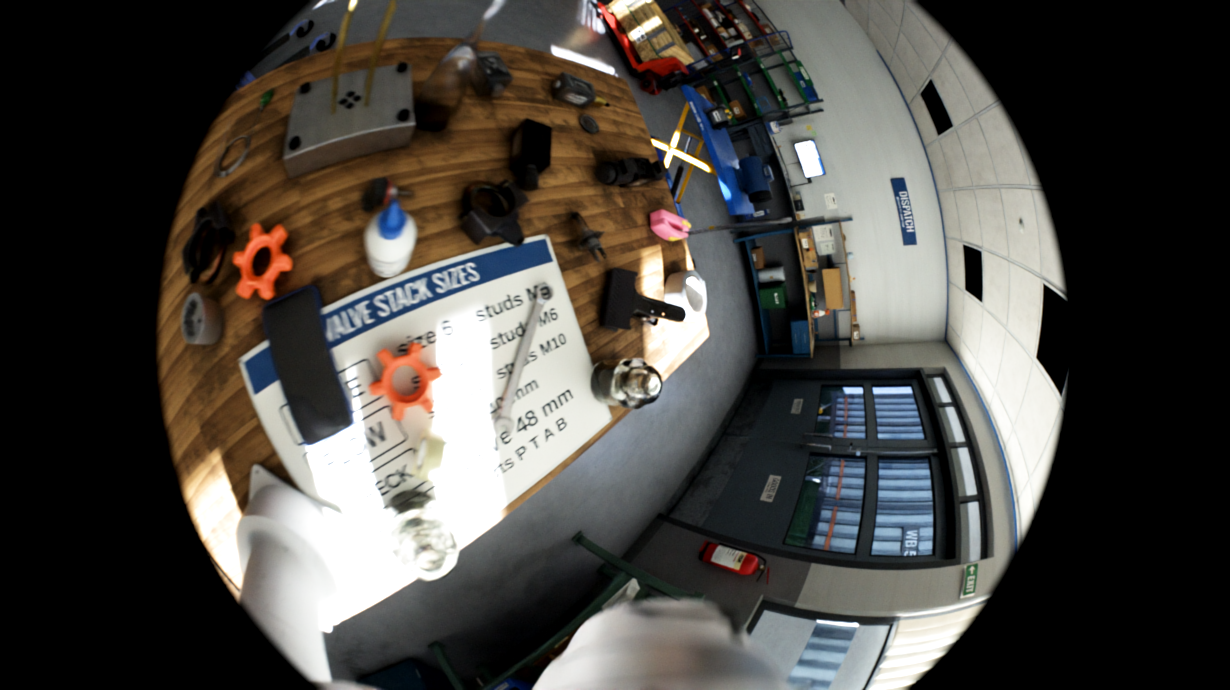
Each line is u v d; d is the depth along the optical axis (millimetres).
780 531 1510
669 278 580
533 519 1230
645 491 1885
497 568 1038
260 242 99
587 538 1473
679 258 631
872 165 1998
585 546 1328
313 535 101
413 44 172
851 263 2790
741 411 3117
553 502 1327
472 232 284
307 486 136
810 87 1803
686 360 2305
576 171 414
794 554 1196
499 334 322
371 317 214
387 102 158
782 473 2022
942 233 1592
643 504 1868
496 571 1030
